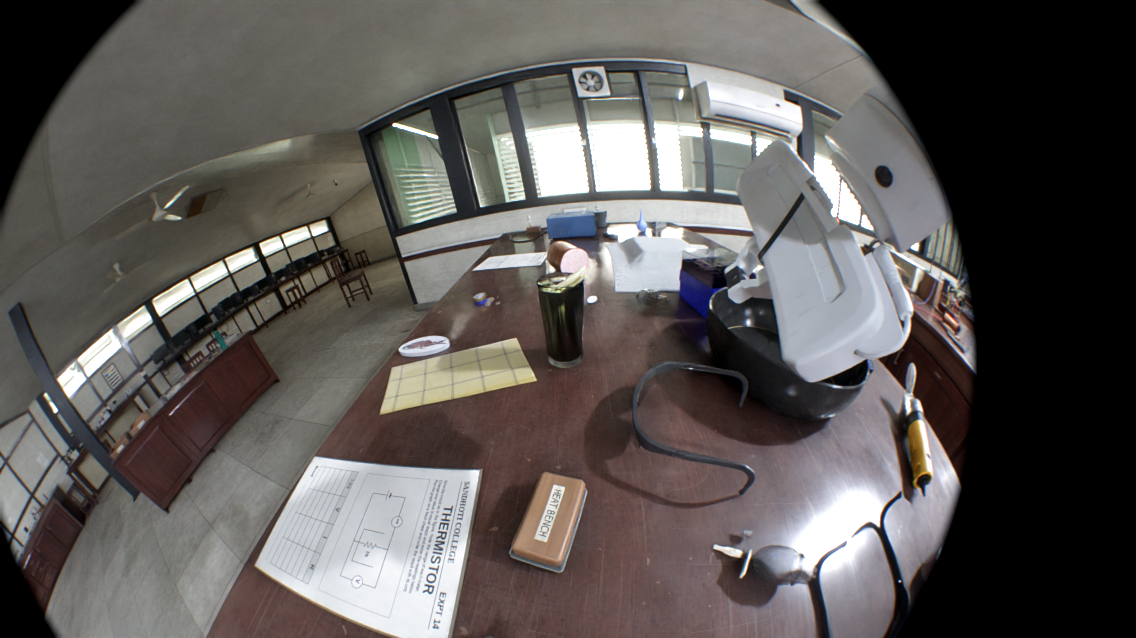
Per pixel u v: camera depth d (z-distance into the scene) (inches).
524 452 12.96
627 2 19.80
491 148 208.58
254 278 222.83
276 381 110.11
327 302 221.58
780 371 8.04
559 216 49.99
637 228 48.51
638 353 16.87
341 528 10.95
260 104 41.60
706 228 73.17
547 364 18.32
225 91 27.98
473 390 17.65
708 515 7.47
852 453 4.80
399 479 13.01
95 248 35.27
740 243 70.30
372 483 13.06
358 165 204.70
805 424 7.81
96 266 41.93
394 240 113.53
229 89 28.25
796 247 3.32
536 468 12.03
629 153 95.32
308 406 85.73
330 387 92.88
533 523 8.68
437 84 63.68
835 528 3.43
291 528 11.09
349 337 130.06
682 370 14.39
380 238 324.19
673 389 13.44
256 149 66.06
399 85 59.65
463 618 7.13
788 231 3.54
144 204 50.67
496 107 93.65
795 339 3.35
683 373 14.16
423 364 21.88
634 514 8.84
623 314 21.51
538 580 7.85
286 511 12.06
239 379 88.60
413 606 7.63
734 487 7.79
